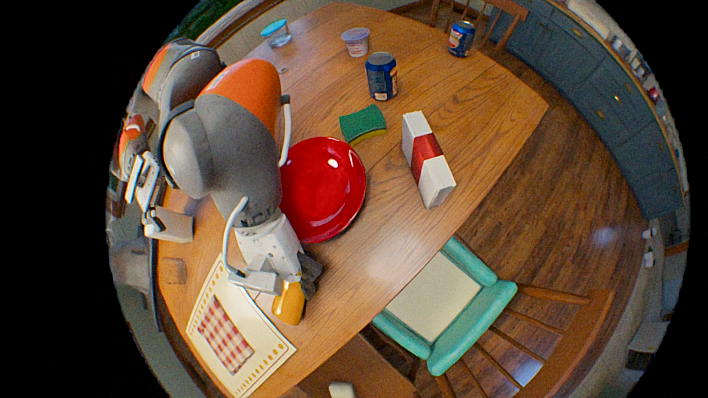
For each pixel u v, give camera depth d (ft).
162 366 1.586
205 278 1.346
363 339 2.217
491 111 1.571
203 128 0.420
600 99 3.155
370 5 4.280
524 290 1.787
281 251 0.919
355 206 1.307
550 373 0.899
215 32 1.840
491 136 1.529
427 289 2.000
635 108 2.100
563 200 3.998
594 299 0.989
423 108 1.569
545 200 3.998
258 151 0.640
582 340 0.851
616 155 3.825
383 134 1.530
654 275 3.437
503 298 1.550
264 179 0.730
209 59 0.516
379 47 1.716
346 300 1.341
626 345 3.044
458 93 1.600
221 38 2.027
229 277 0.815
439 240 1.403
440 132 1.531
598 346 3.263
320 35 1.799
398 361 3.503
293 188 1.428
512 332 3.551
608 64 2.027
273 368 1.214
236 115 0.498
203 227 1.425
